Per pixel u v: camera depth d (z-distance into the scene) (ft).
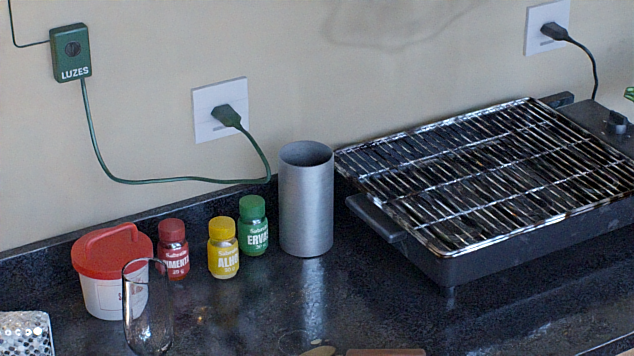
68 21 5.376
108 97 5.637
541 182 6.452
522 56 6.802
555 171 6.139
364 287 5.860
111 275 5.469
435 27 6.409
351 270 5.978
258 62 5.961
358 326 5.606
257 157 6.203
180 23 5.657
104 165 5.550
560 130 6.488
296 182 5.866
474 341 5.513
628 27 7.120
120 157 5.806
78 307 5.722
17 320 5.054
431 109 6.639
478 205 5.866
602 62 7.136
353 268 5.992
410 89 6.506
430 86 6.565
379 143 6.419
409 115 6.580
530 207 6.246
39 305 5.733
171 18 5.623
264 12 5.856
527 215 5.791
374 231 6.266
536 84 6.948
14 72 5.352
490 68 6.723
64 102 5.536
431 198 6.319
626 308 5.715
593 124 6.564
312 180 5.857
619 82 7.281
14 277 5.715
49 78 5.448
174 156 5.954
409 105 6.550
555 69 6.971
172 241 5.786
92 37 5.467
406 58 6.403
